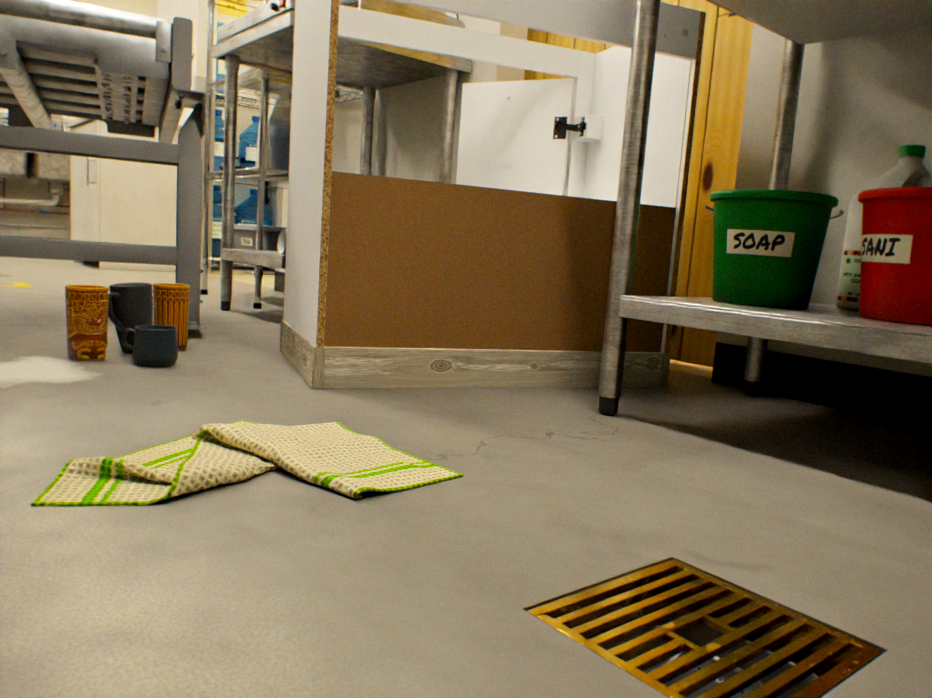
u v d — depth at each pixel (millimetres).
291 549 671
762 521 836
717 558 721
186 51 1824
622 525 792
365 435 1052
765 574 691
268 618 548
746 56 1870
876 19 1279
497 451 1048
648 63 1245
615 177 1868
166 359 1482
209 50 3058
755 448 1173
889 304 1067
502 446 1077
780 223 1200
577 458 1042
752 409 1496
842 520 858
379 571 640
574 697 477
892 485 1018
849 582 686
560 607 600
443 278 1466
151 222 4497
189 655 492
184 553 647
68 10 1729
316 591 595
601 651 537
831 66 1558
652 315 1235
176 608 552
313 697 457
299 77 1616
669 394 1599
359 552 676
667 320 1212
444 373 1485
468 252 1476
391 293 1431
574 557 699
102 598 558
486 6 1398
